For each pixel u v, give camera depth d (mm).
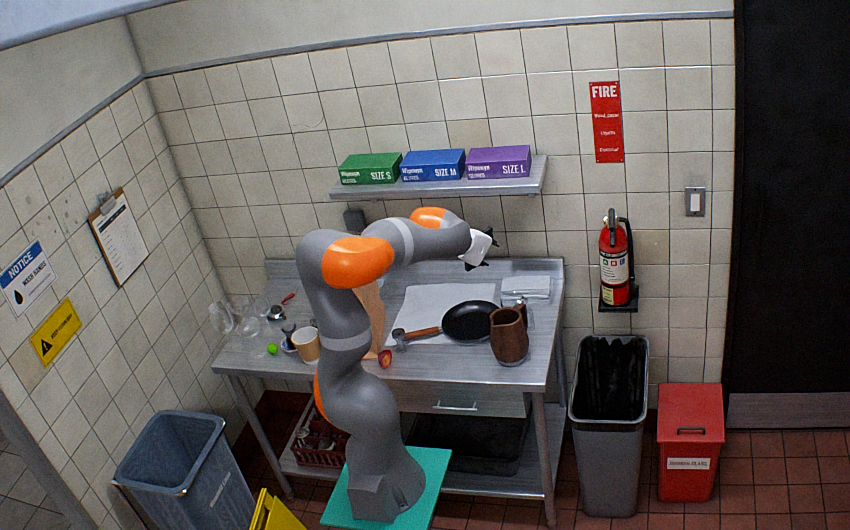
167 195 2903
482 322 2626
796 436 2934
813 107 2159
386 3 2331
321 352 1818
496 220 2720
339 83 2548
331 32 2439
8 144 2061
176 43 2606
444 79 2446
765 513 2651
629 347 2835
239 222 3043
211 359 3200
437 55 2397
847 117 2140
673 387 2804
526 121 2458
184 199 3017
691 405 2703
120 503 2542
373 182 2548
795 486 2718
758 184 2371
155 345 2814
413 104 2527
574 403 2619
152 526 2716
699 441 2549
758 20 2054
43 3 131
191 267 3067
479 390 2412
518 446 2791
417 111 2539
